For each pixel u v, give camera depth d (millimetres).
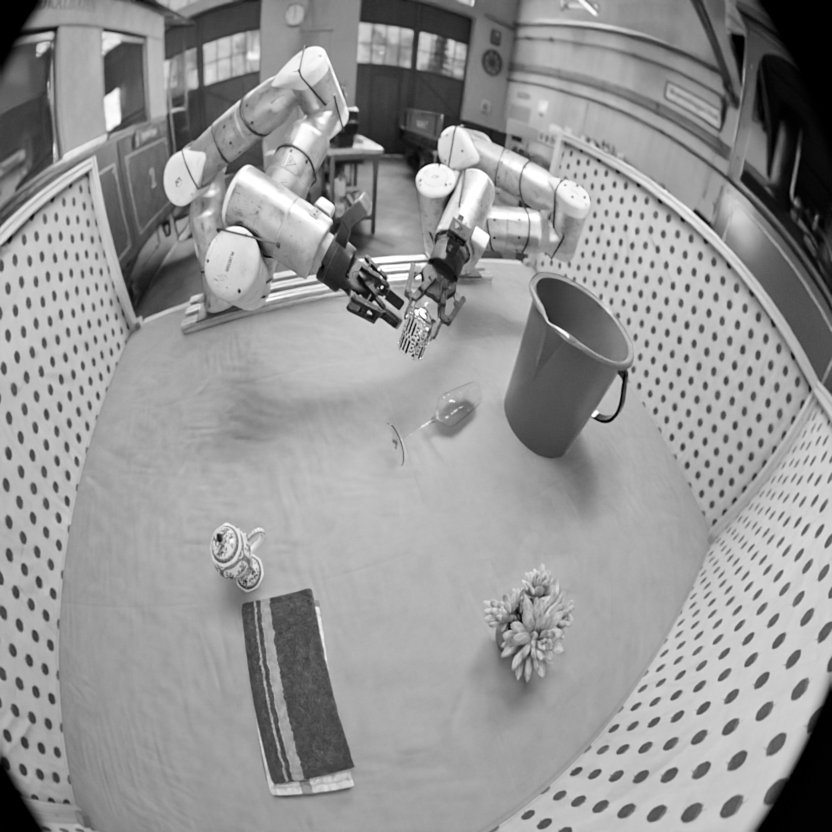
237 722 288
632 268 757
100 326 557
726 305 415
